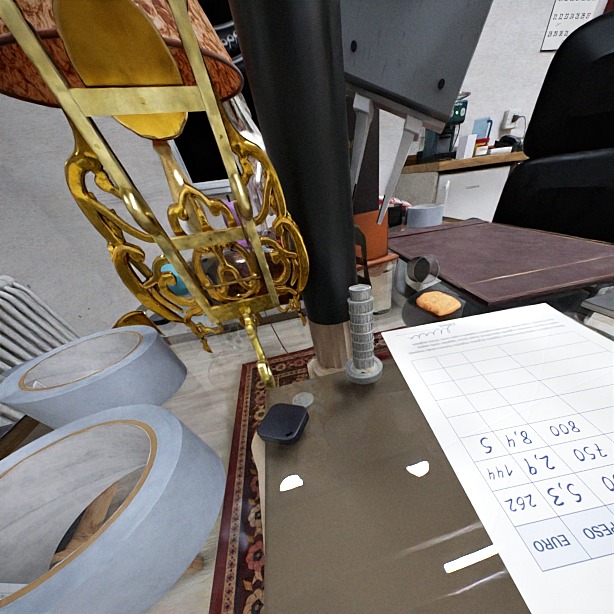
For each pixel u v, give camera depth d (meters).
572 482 0.124
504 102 1.419
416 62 0.212
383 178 1.510
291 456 0.172
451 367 0.202
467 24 0.195
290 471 0.163
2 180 1.057
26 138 1.046
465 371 0.196
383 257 0.449
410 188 1.388
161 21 0.250
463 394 0.177
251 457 1.009
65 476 0.128
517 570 0.099
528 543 0.106
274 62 0.142
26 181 1.127
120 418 0.129
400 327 1.711
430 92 0.221
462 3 0.189
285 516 0.141
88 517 0.475
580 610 0.089
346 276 0.244
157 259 0.168
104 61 0.104
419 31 0.201
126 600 0.090
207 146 1.205
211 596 0.675
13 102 0.979
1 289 0.875
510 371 0.191
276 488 0.155
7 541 0.107
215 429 1.156
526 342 0.218
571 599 0.091
